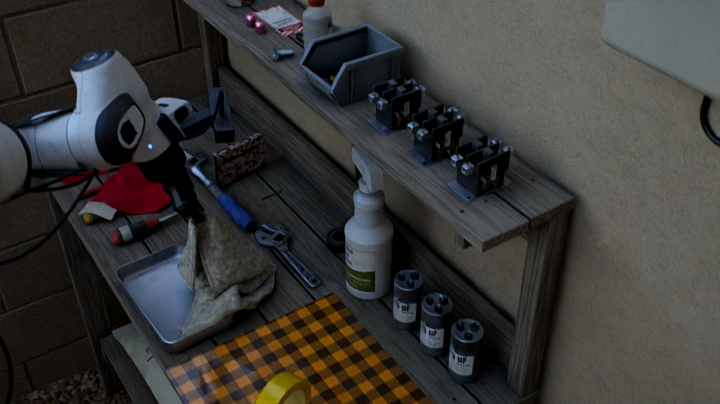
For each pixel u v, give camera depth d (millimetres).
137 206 1781
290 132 1852
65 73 2033
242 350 1464
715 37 817
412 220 1596
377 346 1469
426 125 1198
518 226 1102
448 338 1438
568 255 1233
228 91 2087
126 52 2095
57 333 2427
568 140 1145
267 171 1890
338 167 1790
